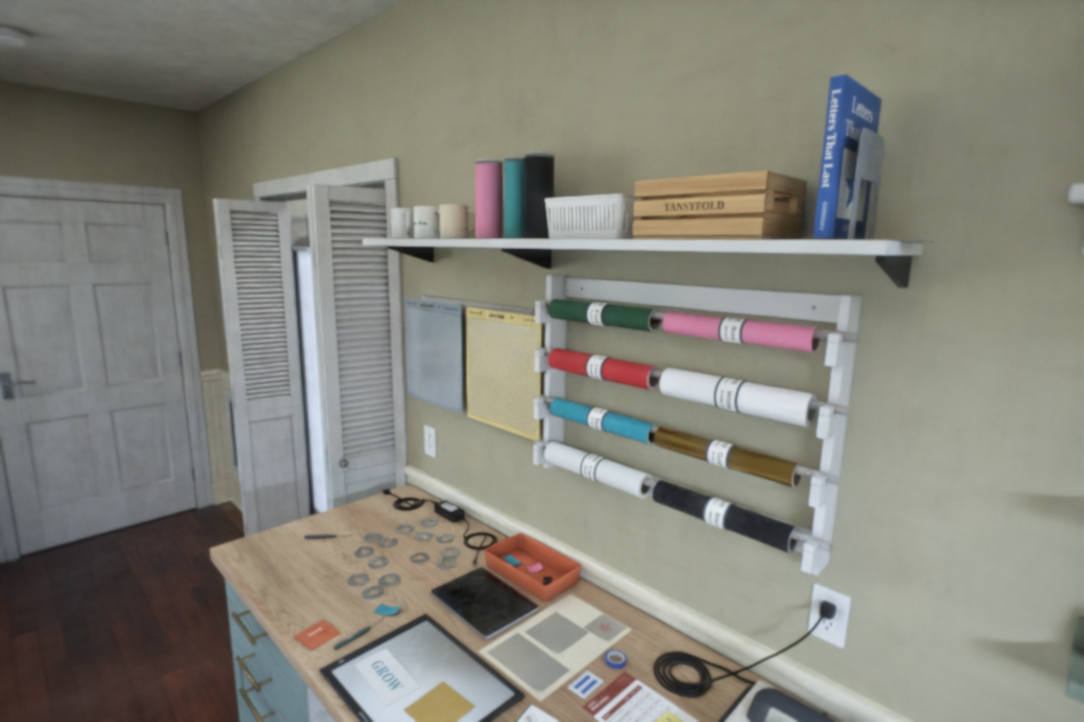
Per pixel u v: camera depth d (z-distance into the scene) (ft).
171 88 9.791
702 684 3.831
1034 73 2.666
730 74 3.686
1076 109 2.583
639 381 4.103
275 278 9.454
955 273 2.978
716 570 4.234
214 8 6.403
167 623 8.810
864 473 3.418
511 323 5.286
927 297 3.079
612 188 4.463
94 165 10.497
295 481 10.200
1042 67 2.645
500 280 5.547
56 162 10.117
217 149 10.895
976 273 2.915
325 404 6.880
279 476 10.022
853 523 3.500
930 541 3.216
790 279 3.582
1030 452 2.853
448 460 6.600
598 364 4.364
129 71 8.851
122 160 10.779
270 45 7.569
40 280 10.203
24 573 10.054
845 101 2.666
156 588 9.691
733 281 3.851
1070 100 2.593
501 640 4.283
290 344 9.735
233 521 12.067
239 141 10.023
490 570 5.210
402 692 3.729
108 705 7.237
